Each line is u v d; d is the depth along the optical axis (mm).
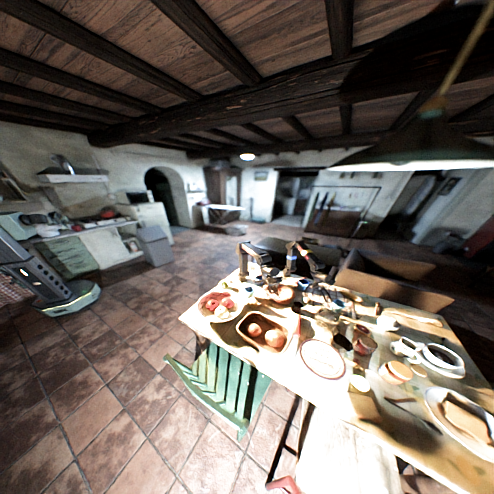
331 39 672
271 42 764
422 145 318
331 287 1161
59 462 816
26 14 577
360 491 542
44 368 1220
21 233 1264
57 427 931
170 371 1202
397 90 806
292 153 3883
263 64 912
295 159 3918
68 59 871
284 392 1084
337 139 2191
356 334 812
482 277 2028
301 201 5941
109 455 837
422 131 348
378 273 1762
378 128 2064
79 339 1440
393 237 3944
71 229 2150
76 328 1545
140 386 1115
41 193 2066
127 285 2167
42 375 1177
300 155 3823
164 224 3083
